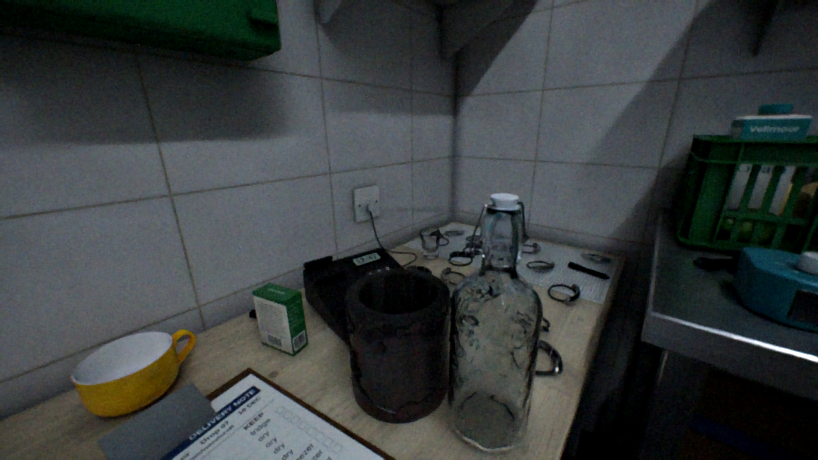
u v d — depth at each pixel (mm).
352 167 750
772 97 616
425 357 348
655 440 381
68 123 384
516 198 280
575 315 574
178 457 326
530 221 986
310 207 678
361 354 355
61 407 391
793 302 291
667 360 352
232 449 334
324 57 639
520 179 973
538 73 869
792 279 290
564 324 548
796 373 267
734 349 289
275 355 478
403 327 325
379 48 749
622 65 749
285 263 655
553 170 906
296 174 638
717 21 637
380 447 339
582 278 708
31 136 364
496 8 812
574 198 888
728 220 460
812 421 571
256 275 610
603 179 832
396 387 350
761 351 277
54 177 383
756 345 278
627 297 864
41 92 363
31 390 401
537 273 734
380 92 777
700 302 340
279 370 448
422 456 329
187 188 494
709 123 680
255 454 328
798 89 593
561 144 876
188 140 483
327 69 650
